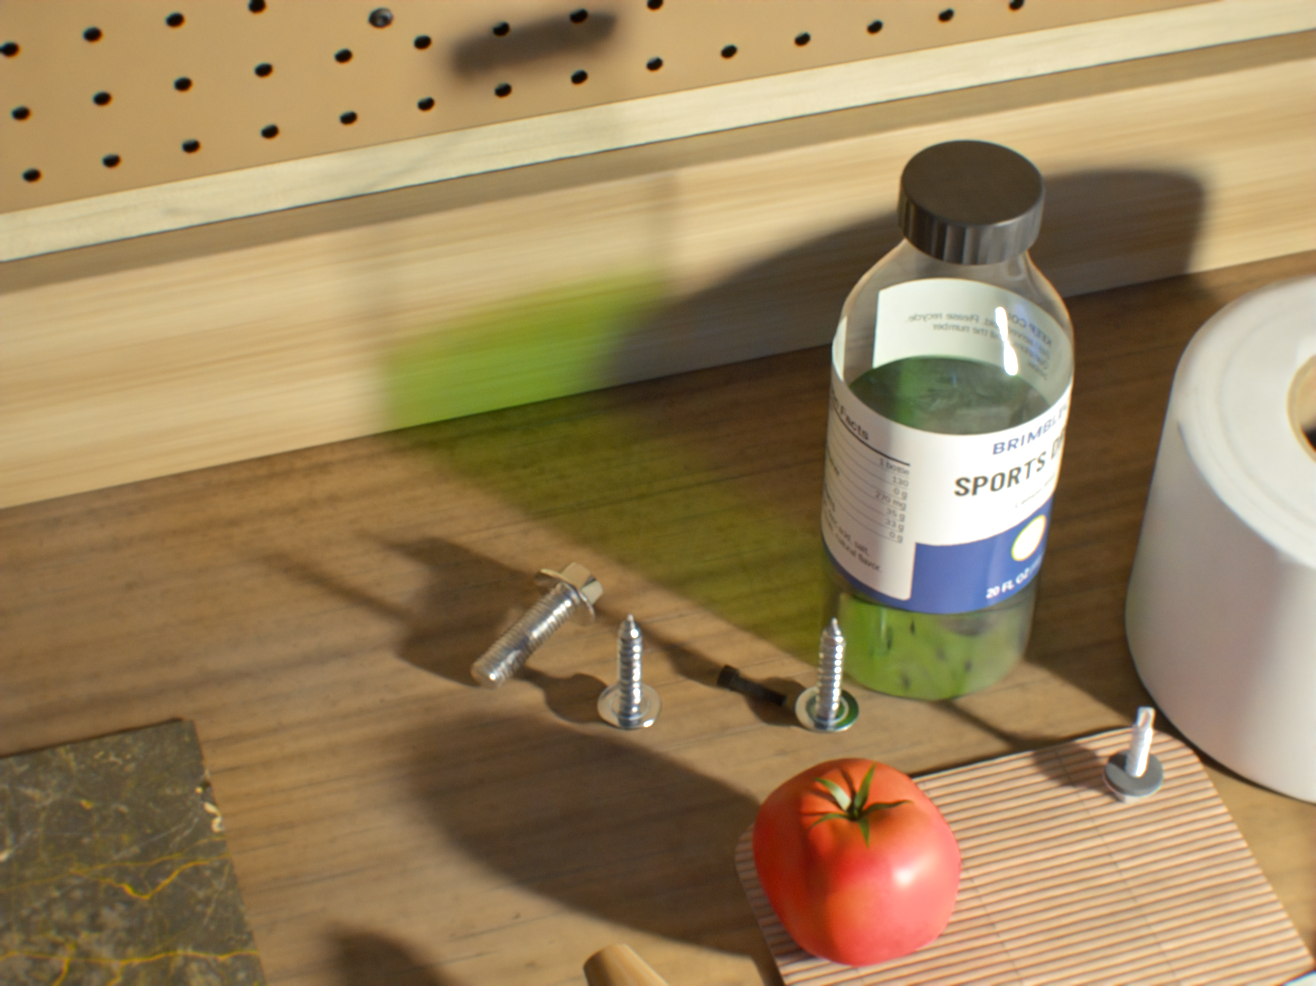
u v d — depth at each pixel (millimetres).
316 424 1028
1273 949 878
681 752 937
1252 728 910
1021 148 1038
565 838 911
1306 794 917
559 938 883
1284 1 1052
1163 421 1053
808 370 1070
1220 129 1061
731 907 892
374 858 904
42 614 976
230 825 912
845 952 847
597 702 942
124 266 956
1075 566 1000
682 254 1024
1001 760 932
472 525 1010
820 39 966
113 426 999
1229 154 1072
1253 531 862
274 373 1005
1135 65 1045
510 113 949
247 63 902
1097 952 877
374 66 918
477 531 1008
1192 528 891
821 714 939
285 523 1009
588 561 998
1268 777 919
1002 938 880
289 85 913
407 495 1020
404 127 939
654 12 937
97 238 964
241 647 967
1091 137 1044
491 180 991
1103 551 1005
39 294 948
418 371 1025
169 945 875
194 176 927
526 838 911
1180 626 916
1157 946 879
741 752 938
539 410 1053
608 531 1009
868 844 835
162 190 958
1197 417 895
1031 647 972
